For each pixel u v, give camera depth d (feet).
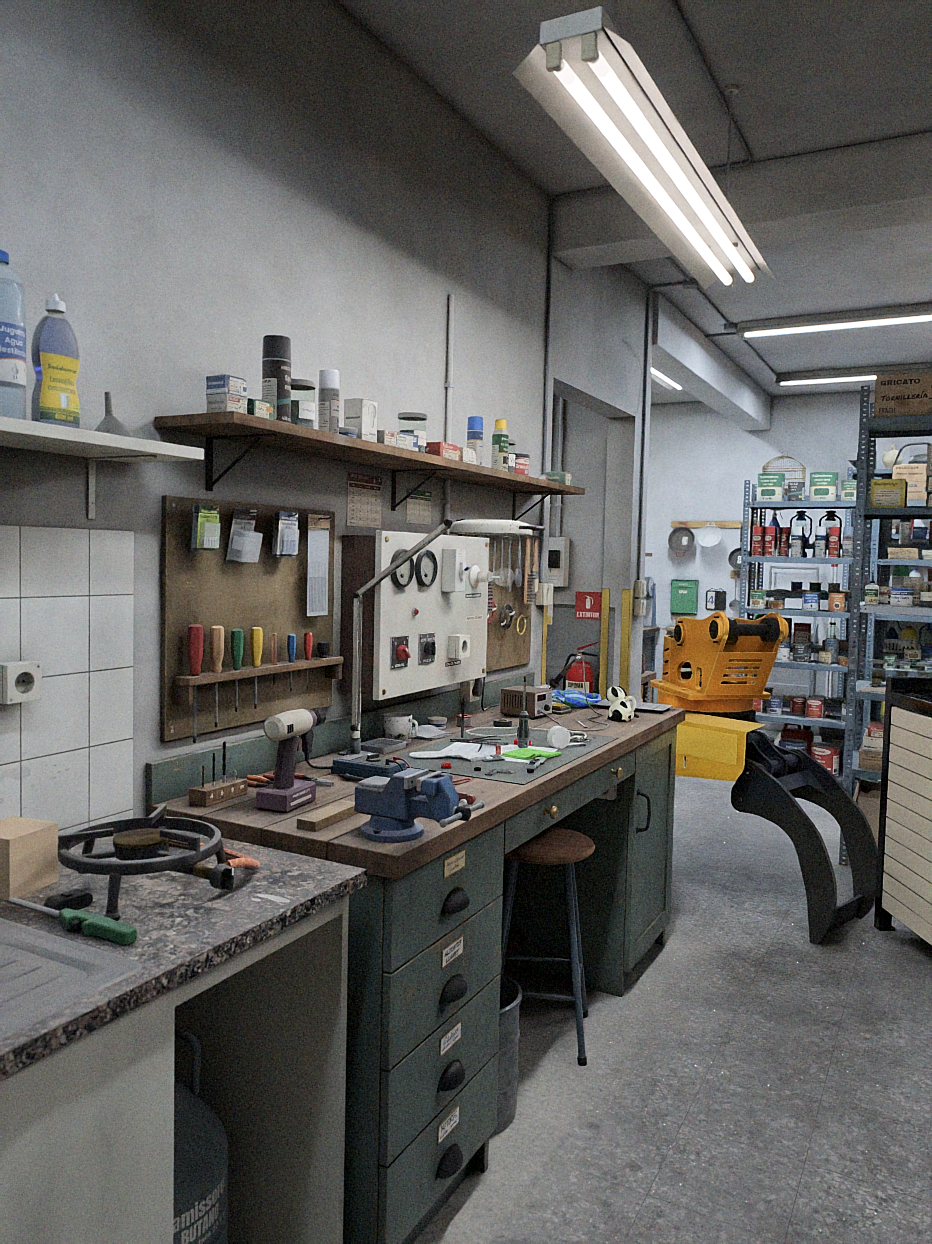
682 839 15.694
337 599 8.293
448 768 7.672
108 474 6.001
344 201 8.110
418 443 8.374
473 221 10.216
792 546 19.394
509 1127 7.614
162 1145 4.102
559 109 6.266
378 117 8.509
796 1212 6.693
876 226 10.883
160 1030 4.059
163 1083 4.089
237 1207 5.852
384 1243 5.666
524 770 7.665
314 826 5.859
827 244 13.572
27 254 5.413
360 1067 5.694
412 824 5.817
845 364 21.546
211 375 6.779
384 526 8.917
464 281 10.098
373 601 8.166
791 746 19.540
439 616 9.015
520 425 11.548
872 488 14.245
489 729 9.477
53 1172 3.595
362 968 5.659
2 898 4.772
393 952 5.584
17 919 4.526
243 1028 5.772
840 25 8.085
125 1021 3.880
